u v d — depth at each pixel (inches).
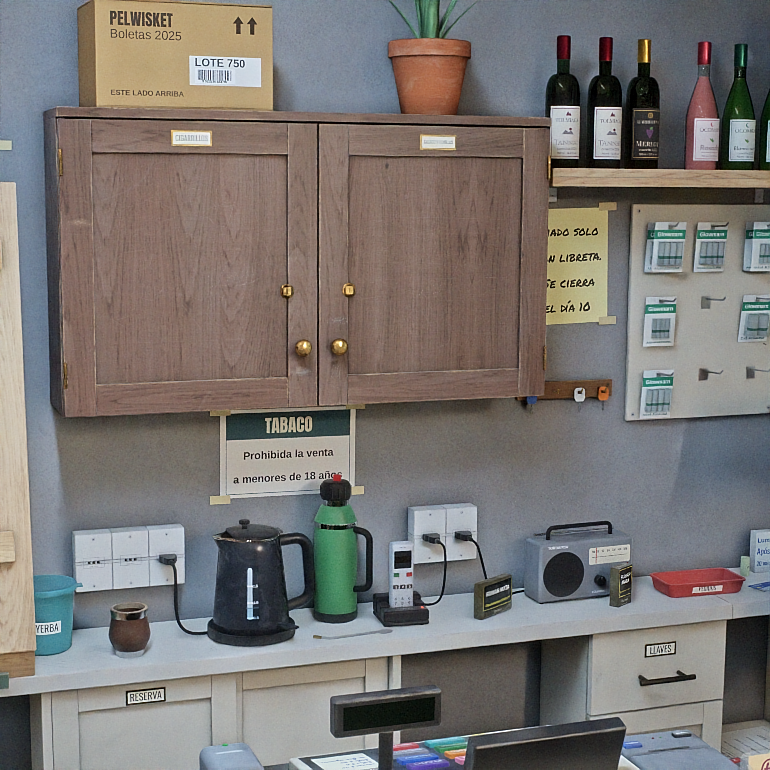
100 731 110.57
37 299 113.93
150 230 107.74
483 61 123.59
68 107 104.26
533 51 124.99
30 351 114.30
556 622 121.29
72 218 105.42
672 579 132.06
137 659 111.13
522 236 117.46
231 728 113.75
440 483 127.60
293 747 117.00
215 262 109.69
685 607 125.76
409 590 120.81
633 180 122.30
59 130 104.27
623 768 69.81
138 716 111.42
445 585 129.11
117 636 110.62
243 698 115.00
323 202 111.54
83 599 118.40
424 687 65.75
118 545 117.08
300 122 112.64
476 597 121.40
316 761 73.01
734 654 140.44
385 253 114.10
